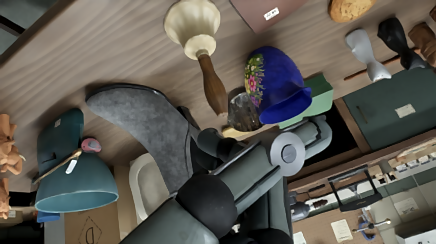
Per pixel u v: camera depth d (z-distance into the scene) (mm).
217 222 73
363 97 1598
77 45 319
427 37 475
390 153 1406
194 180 79
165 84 449
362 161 1460
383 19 445
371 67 427
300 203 1684
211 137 131
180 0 303
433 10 449
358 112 1584
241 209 80
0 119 389
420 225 1695
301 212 1650
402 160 1651
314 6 373
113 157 673
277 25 390
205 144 132
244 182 82
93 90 393
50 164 431
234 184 81
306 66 524
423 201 1730
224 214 75
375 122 1522
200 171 155
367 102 1578
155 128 433
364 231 1821
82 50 329
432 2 433
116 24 309
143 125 426
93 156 580
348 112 1617
